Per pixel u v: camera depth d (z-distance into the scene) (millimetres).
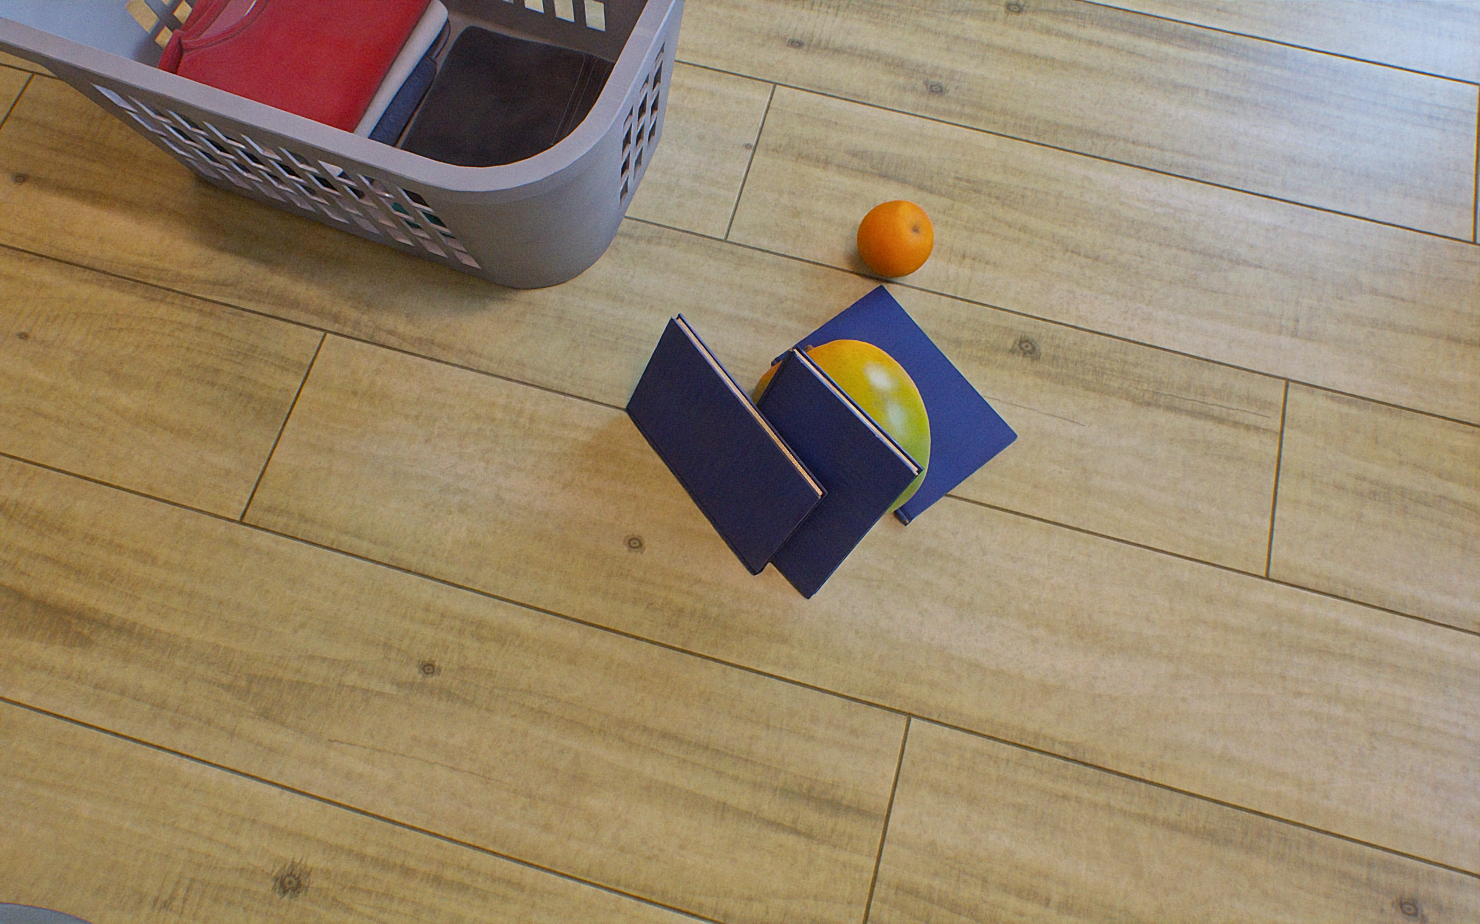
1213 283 930
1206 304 923
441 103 943
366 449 881
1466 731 794
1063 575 839
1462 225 949
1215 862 763
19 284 938
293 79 887
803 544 802
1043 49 1021
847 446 722
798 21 1035
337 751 795
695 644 822
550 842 772
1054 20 1034
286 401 896
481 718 803
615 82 683
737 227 953
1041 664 815
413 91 961
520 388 899
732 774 788
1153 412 888
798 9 1040
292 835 774
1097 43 1023
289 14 912
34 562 848
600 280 935
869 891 758
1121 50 1020
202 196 969
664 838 772
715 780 786
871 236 887
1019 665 814
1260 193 962
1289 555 843
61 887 763
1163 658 815
